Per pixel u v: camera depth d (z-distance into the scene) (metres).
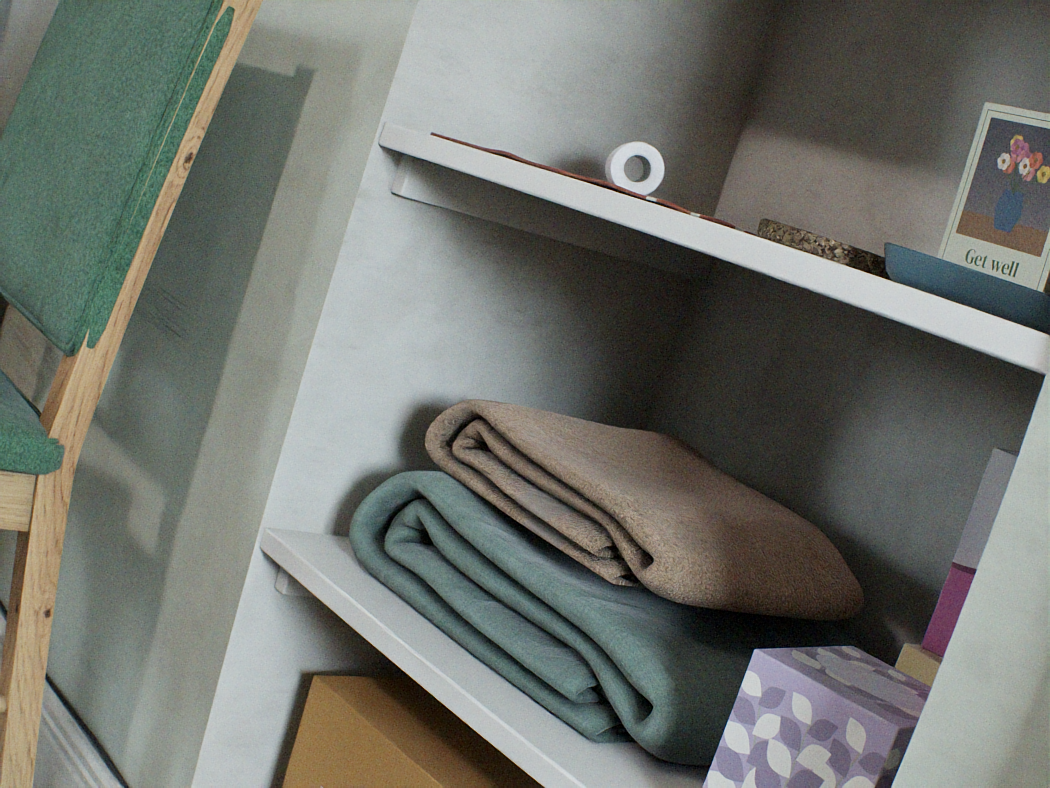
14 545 1.693
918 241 1.265
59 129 1.380
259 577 1.262
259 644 1.283
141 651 1.391
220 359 1.346
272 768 1.332
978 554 0.980
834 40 1.370
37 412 1.306
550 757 0.942
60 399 1.240
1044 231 1.014
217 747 1.287
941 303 0.763
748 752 0.862
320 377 1.240
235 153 1.390
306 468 1.259
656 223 0.938
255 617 1.272
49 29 1.507
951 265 0.821
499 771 1.197
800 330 1.354
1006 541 0.706
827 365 1.324
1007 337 0.728
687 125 1.403
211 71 1.228
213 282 1.381
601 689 1.020
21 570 1.270
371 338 1.260
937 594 1.195
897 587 1.228
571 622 1.045
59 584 1.569
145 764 1.356
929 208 1.260
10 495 1.240
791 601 1.055
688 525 1.040
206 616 1.299
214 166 1.420
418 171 1.216
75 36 1.411
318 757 1.257
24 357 1.752
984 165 1.076
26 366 1.742
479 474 1.174
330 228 1.232
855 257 0.904
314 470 1.264
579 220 1.335
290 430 1.237
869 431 1.277
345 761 1.228
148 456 1.435
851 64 1.350
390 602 1.159
